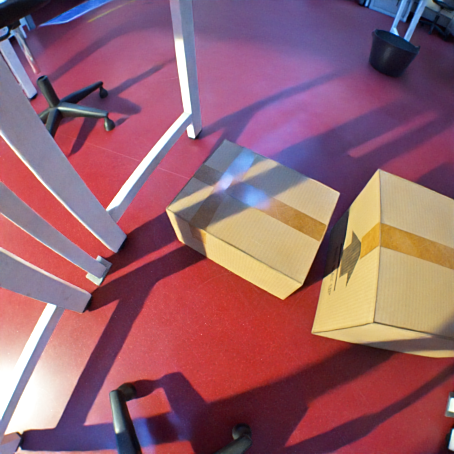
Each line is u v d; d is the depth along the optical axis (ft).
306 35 4.981
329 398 1.603
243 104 3.322
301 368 1.741
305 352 1.808
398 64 3.869
